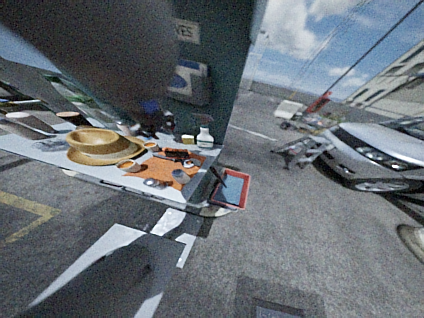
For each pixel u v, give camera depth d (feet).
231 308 2.100
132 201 3.256
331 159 5.472
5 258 2.068
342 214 4.300
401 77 21.832
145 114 0.605
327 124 13.675
